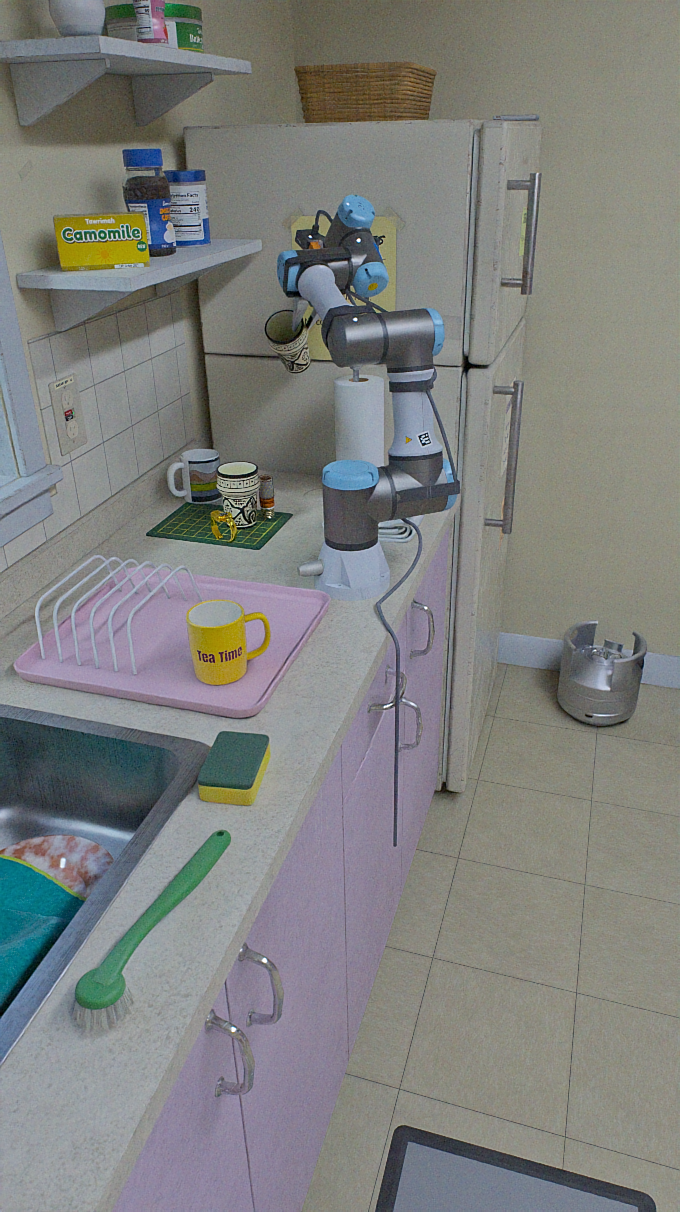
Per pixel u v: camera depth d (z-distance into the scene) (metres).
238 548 1.580
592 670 2.510
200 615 1.194
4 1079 0.693
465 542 1.913
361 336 1.272
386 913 1.739
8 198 1.282
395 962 1.851
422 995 1.779
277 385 1.872
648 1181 1.456
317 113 1.721
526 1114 1.559
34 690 1.184
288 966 1.091
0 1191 0.619
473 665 2.074
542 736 2.532
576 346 2.358
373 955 1.659
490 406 1.764
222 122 1.901
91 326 1.520
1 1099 0.679
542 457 2.532
